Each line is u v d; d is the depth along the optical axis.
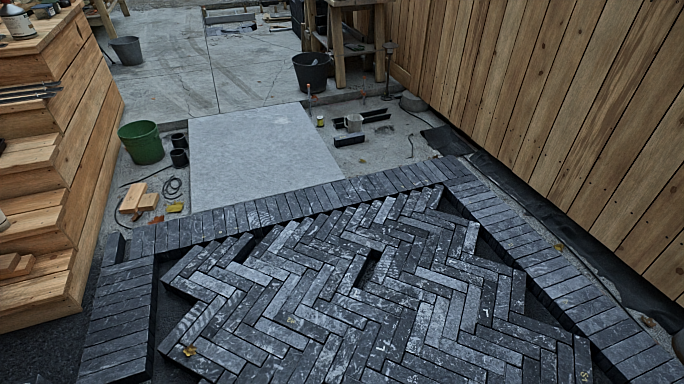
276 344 1.376
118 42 3.764
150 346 1.416
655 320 1.527
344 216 1.935
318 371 1.295
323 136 2.754
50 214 1.556
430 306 1.501
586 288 1.566
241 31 4.753
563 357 1.330
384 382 1.265
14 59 1.730
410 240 1.795
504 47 1.997
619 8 1.396
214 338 1.397
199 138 2.589
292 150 2.455
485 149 2.348
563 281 1.609
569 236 1.890
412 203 2.015
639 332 1.418
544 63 1.775
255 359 1.331
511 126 2.083
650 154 1.410
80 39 2.375
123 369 1.305
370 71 3.597
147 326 1.437
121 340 1.392
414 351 1.351
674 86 1.285
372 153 2.563
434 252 1.735
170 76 3.529
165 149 2.622
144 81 3.433
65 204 1.680
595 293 1.546
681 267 1.397
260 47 4.224
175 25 5.009
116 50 3.626
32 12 2.198
